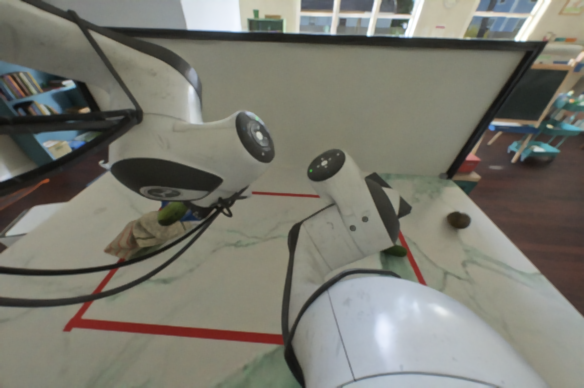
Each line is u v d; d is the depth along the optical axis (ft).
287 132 3.329
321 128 3.250
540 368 1.630
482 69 2.605
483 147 10.526
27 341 1.685
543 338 1.790
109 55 0.653
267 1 12.281
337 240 0.954
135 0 4.251
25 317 1.818
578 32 12.138
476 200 7.258
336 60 2.637
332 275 2.192
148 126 0.633
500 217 6.630
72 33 0.581
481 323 0.301
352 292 0.413
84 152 0.514
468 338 0.262
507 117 8.502
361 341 0.293
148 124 0.635
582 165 9.349
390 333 0.282
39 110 7.357
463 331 0.271
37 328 1.756
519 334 1.809
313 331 0.405
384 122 3.126
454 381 0.215
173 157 0.650
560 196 7.551
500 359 0.242
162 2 4.242
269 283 2.108
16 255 2.284
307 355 0.387
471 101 2.858
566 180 8.373
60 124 0.481
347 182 0.966
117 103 0.658
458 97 2.835
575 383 1.566
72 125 0.495
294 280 0.723
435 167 3.592
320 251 0.984
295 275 0.753
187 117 0.728
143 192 0.710
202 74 2.841
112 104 0.673
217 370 1.574
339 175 0.968
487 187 7.871
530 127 8.537
